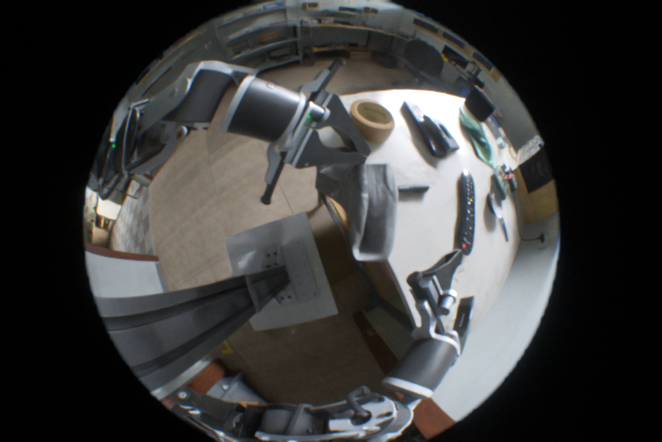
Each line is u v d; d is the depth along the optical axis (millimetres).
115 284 269
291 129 116
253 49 828
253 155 1125
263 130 110
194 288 112
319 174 302
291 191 1080
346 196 312
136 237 1013
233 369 860
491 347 122
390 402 55
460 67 574
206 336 103
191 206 1065
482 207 299
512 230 290
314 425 58
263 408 74
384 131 274
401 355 394
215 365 760
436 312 102
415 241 284
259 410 71
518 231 290
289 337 936
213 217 1052
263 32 672
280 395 825
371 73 1352
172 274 977
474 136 322
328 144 312
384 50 1340
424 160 312
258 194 1077
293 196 1075
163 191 1092
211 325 111
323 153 157
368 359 905
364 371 884
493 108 205
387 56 1271
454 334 83
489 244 283
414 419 80
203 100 67
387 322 673
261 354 905
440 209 294
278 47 1116
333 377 877
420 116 311
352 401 69
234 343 911
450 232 287
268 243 557
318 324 954
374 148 312
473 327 246
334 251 1025
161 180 1113
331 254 1022
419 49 477
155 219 1048
